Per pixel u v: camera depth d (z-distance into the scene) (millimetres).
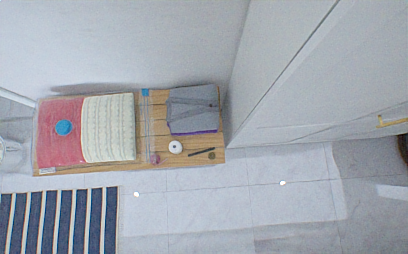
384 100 617
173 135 1118
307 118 791
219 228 1612
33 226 1605
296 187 1670
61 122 973
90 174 1684
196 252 1580
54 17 626
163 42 784
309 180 1681
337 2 238
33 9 591
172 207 1639
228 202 1647
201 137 1138
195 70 1021
